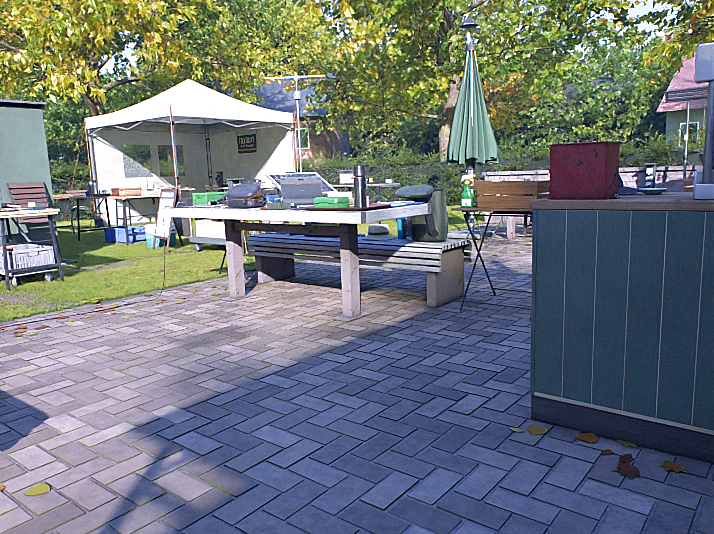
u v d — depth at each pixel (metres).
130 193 8.391
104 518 1.677
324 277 5.459
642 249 1.888
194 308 4.346
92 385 2.784
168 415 2.396
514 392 2.505
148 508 1.720
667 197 1.971
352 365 2.934
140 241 8.827
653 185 8.174
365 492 1.768
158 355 3.217
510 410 2.322
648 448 1.975
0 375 2.969
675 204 1.807
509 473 1.850
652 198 1.946
